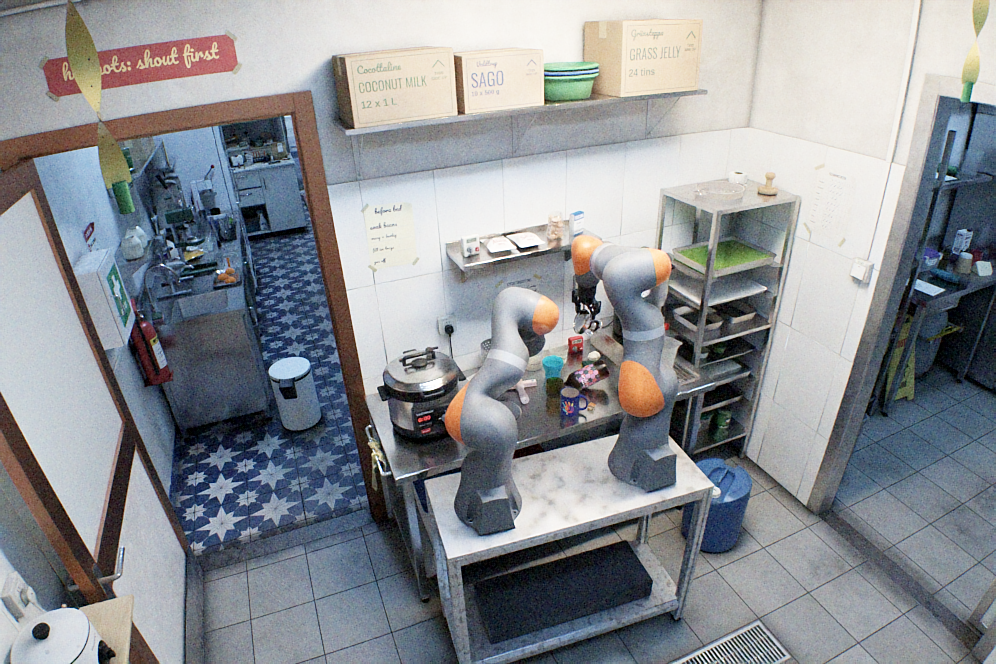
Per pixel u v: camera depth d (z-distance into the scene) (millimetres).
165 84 1865
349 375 2616
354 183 2239
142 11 1742
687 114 2631
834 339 2590
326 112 2094
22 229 1662
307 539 3005
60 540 1448
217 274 4012
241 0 1833
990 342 3573
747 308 2974
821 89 2347
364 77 1827
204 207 5298
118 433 2162
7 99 1704
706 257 2775
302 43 1961
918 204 2096
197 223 5126
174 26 1797
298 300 5597
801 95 2451
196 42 1841
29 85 1712
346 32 1995
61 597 1652
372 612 2607
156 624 1992
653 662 2309
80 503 1654
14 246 1584
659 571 2530
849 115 2255
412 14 2042
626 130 2559
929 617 2318
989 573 2455
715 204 2499
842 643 2280
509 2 2138
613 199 2690
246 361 3671
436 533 2285
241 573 2827
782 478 3099
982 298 3569
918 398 3671
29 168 1756
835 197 2412
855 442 2988
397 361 2398
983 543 2611
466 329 2727
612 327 2853
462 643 2105
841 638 2301
